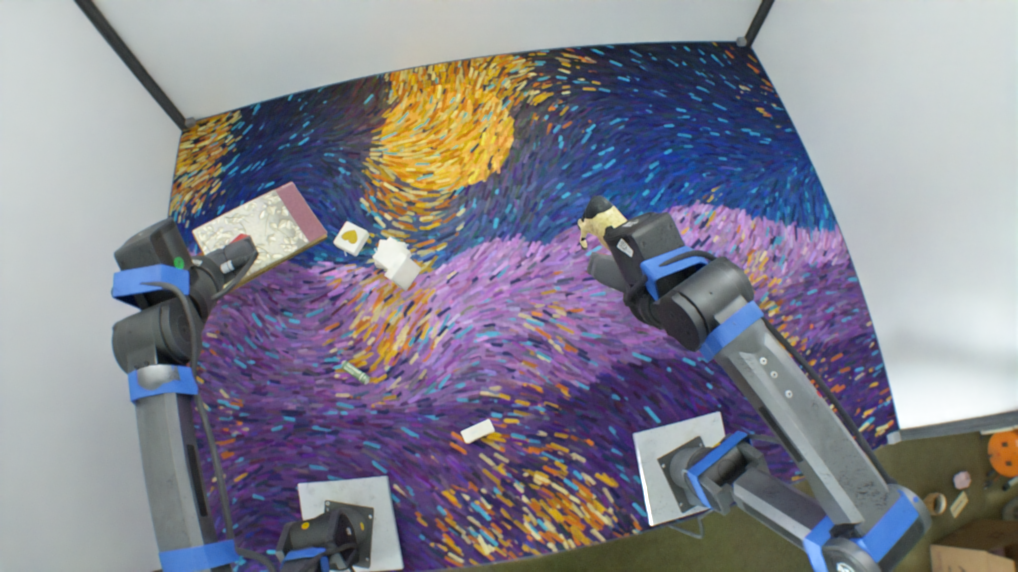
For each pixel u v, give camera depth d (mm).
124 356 348
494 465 732
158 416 335
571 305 816
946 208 575
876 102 682
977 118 480
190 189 906
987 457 1377
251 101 969
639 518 698
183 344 372
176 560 289
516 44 983
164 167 886
